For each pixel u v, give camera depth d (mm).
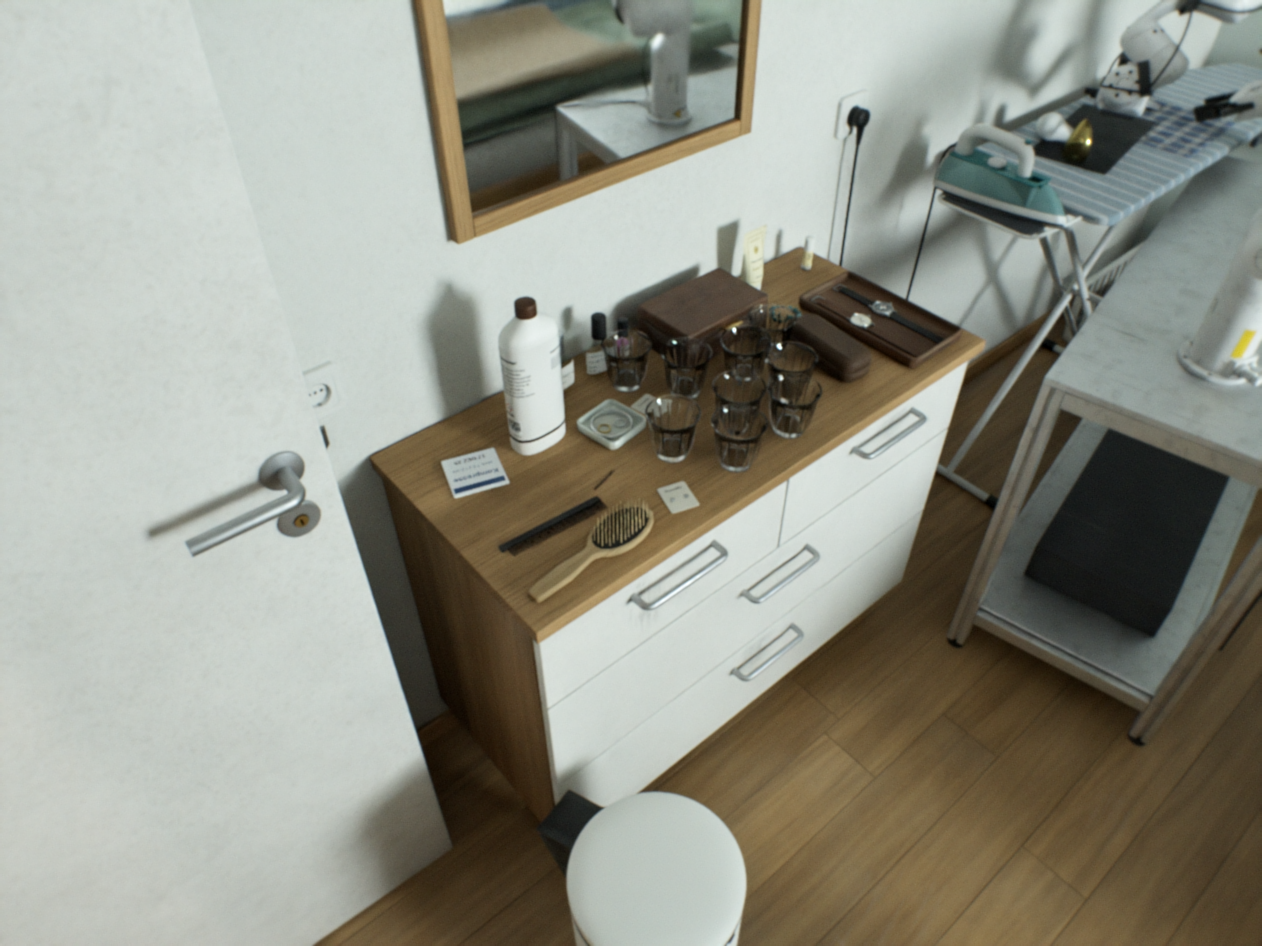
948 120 2007
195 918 1370
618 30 1290
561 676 1297
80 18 680
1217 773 1865
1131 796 1831
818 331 1566
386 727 1413
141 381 866
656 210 1552
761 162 1666
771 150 1667
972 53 1930
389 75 1117
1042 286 2884
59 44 681
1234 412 1511
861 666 2071
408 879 1725
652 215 1552
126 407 871
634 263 1586
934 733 1944
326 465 1062
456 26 1127
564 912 1678
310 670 1234
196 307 861
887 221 2062
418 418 1447
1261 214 1412
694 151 1506
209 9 948
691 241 1655
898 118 1877
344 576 1179
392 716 1407
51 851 1115
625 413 1466
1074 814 1805
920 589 2235
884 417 1555
